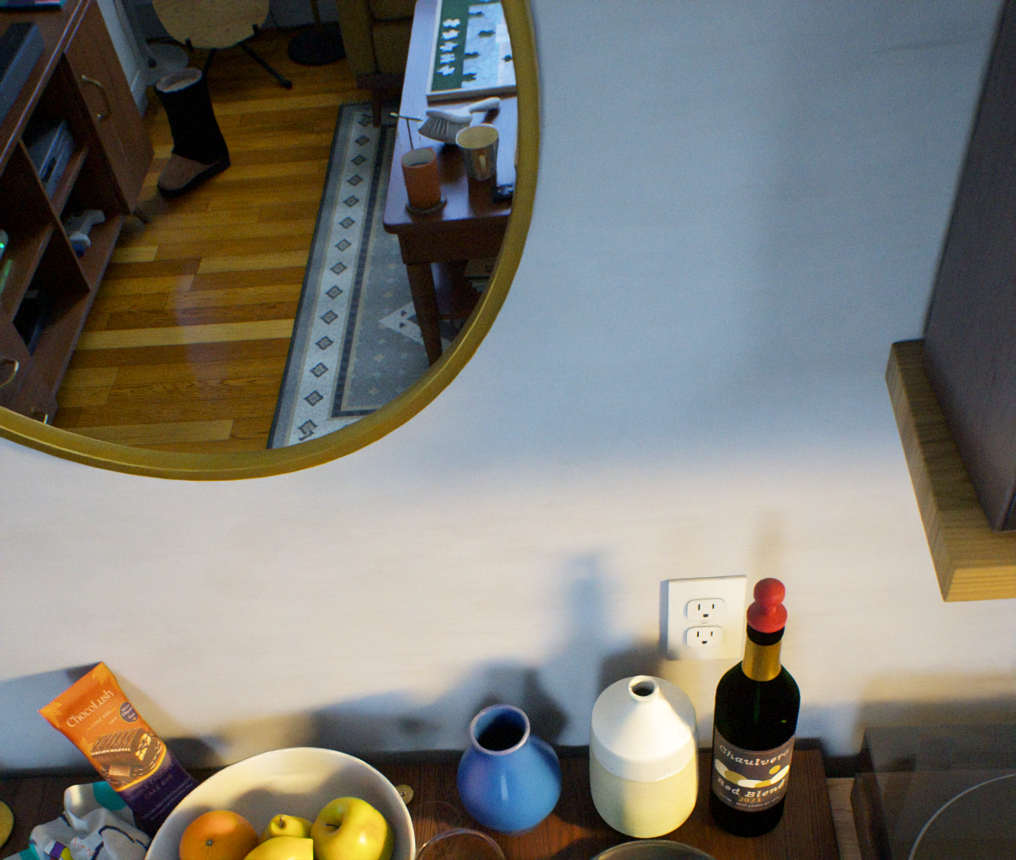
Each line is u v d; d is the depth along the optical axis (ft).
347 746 4.114
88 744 3.745
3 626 3.637
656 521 3.155
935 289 2.572
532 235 2.492
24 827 4.111
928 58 2.203
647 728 3.346
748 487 3.045
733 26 2.164
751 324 2.650
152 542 3.301
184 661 3.745
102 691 3.755
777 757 3.359
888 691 3.734
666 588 3.373
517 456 2.985
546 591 3.402
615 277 2.564
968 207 2.271
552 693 3.810
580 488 3.066
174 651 3.705
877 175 2.374
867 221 2.450
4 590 3.498
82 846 3.884
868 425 2.872
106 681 3.768
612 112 2.286
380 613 3.512
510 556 3.287
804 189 2.398
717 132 2.311
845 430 2.886
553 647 3.614
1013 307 2.092
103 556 3.358
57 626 3.626
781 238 2.483
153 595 3.487
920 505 2.460
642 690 3.588
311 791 3.864
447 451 2.980
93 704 3.737
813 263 2.527
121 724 3.798
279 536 3.259
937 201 2.415
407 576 3.372
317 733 4.054
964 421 2.367
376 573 3.367
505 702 3.862
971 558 2.254
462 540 3.242
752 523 3.150
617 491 3.071
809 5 2.136
